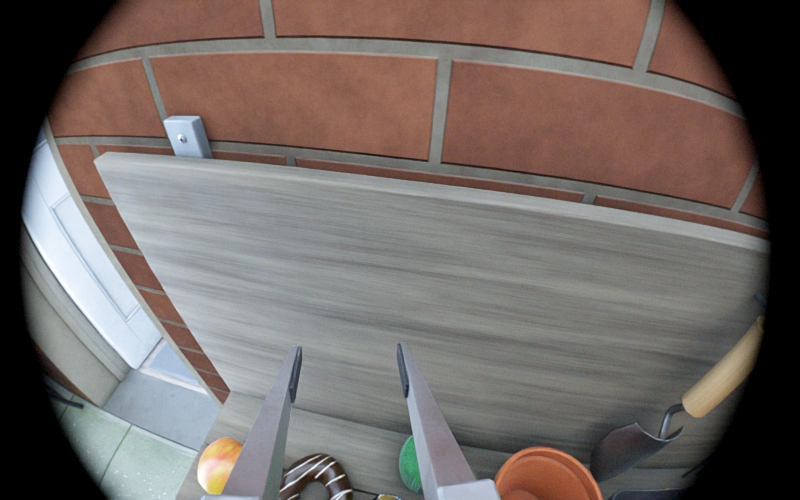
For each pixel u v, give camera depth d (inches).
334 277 11.29
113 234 14.51
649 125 7.21
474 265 9.66
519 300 10.21
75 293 42.24
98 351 48.24
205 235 11.26
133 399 51.50
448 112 8.13
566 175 8.52
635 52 6.32
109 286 48.77
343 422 19.84
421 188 8.70
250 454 4.54
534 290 9.82
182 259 12.50
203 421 49.97
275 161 10.10
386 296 11.38
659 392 12.00
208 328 15.79
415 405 5.82
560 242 8.54
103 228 14.39
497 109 7.84
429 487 4.68
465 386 14.26
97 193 12.85
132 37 8.14
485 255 9.33
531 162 8.51
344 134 9.07
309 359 15.54
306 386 17.67
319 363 15.59
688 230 7.66
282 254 11.06
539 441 16.70
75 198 13.43
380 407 17.47
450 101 7.95
